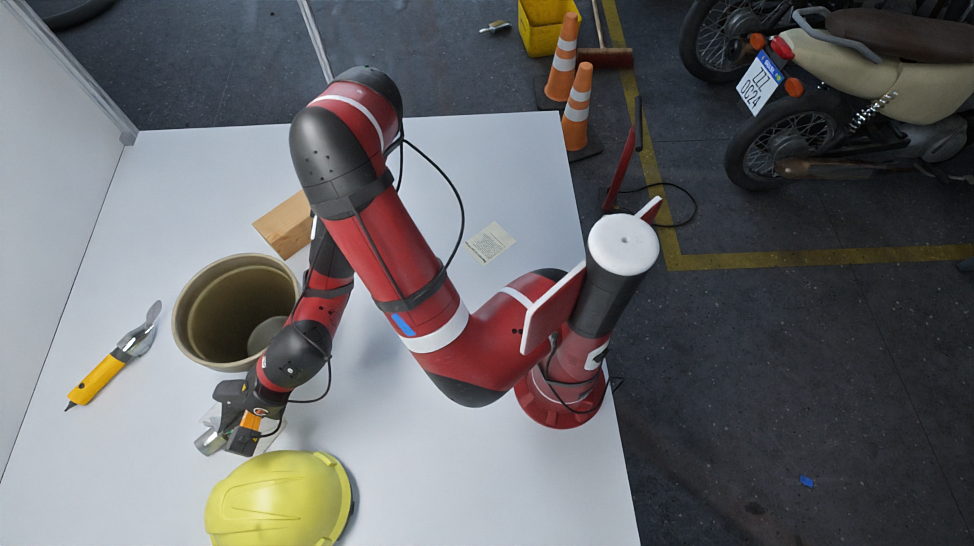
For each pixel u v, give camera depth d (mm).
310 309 845
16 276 1057
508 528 961
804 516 1687
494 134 1447
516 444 1035
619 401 1868
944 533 1666
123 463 1012
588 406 1024
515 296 777
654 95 2647
